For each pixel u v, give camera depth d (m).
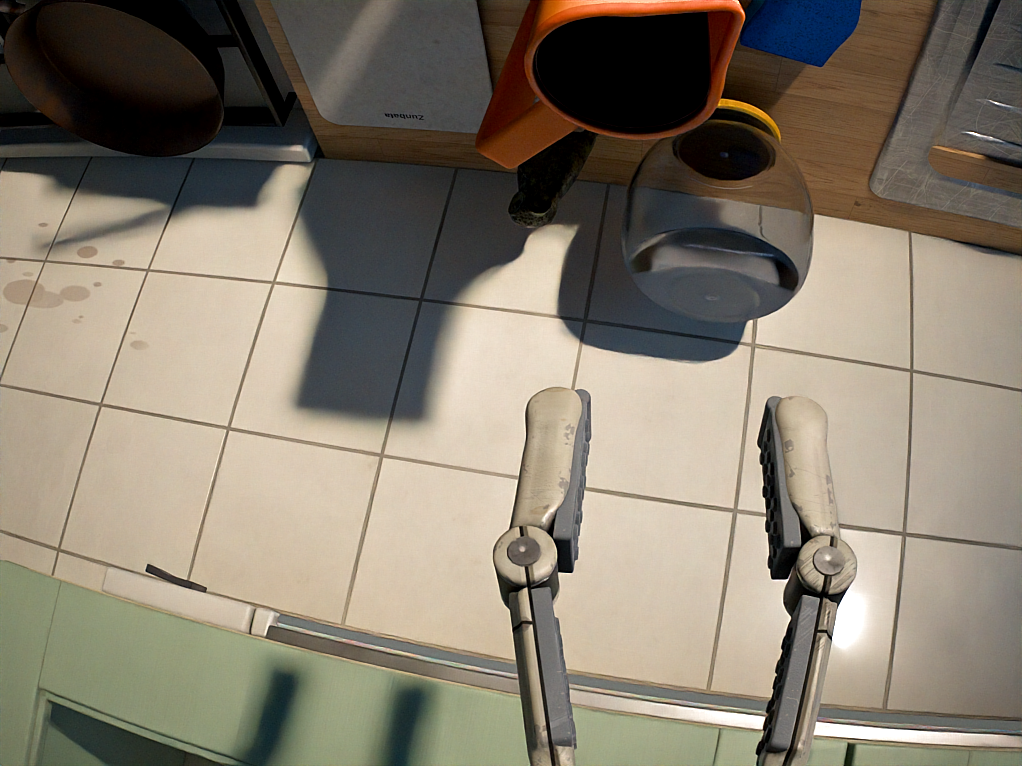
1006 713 0.616
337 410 0.771
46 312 0.846
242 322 0.813
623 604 0.688
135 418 0.789
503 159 0.417
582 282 0.791
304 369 0.788
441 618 0.698
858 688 0.642
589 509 0.718
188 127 0.816
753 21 0.552
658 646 0.673
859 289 0.764
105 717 0.398
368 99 0.739
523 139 0.399
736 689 0.654
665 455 0.728
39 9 0.667
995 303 0.745
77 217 0.887
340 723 0.386
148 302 0.833
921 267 0.766
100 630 0.411
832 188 0.752
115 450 0.779
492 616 0.695
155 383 0.800
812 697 0.139
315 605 0.711
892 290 0.760
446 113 0.741
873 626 0.658
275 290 0.821
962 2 0.500
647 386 0.751
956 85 0.579
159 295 0.835
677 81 0.379
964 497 0.686
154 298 0.834
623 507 0.716
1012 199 0.684
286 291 0.819
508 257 0.808
